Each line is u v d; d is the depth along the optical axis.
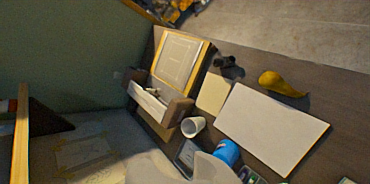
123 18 0.675
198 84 0.566
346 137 0.305
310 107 0.345
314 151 0.336
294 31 0.976
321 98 0.334
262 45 1.101
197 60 0.542
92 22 0.584
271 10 1.075
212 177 0.117
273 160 0.382
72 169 0.439
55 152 0.468
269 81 0.355
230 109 0.467
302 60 0.360
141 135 0.740
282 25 1.023
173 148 0.635
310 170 0.339
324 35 0.877
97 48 0.645
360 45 0.781
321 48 0.882
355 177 0.294
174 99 0.468
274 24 1.057
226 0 1.324
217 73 0.514
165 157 0.655
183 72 0.584
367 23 0.769
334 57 0.843
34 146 0.461
